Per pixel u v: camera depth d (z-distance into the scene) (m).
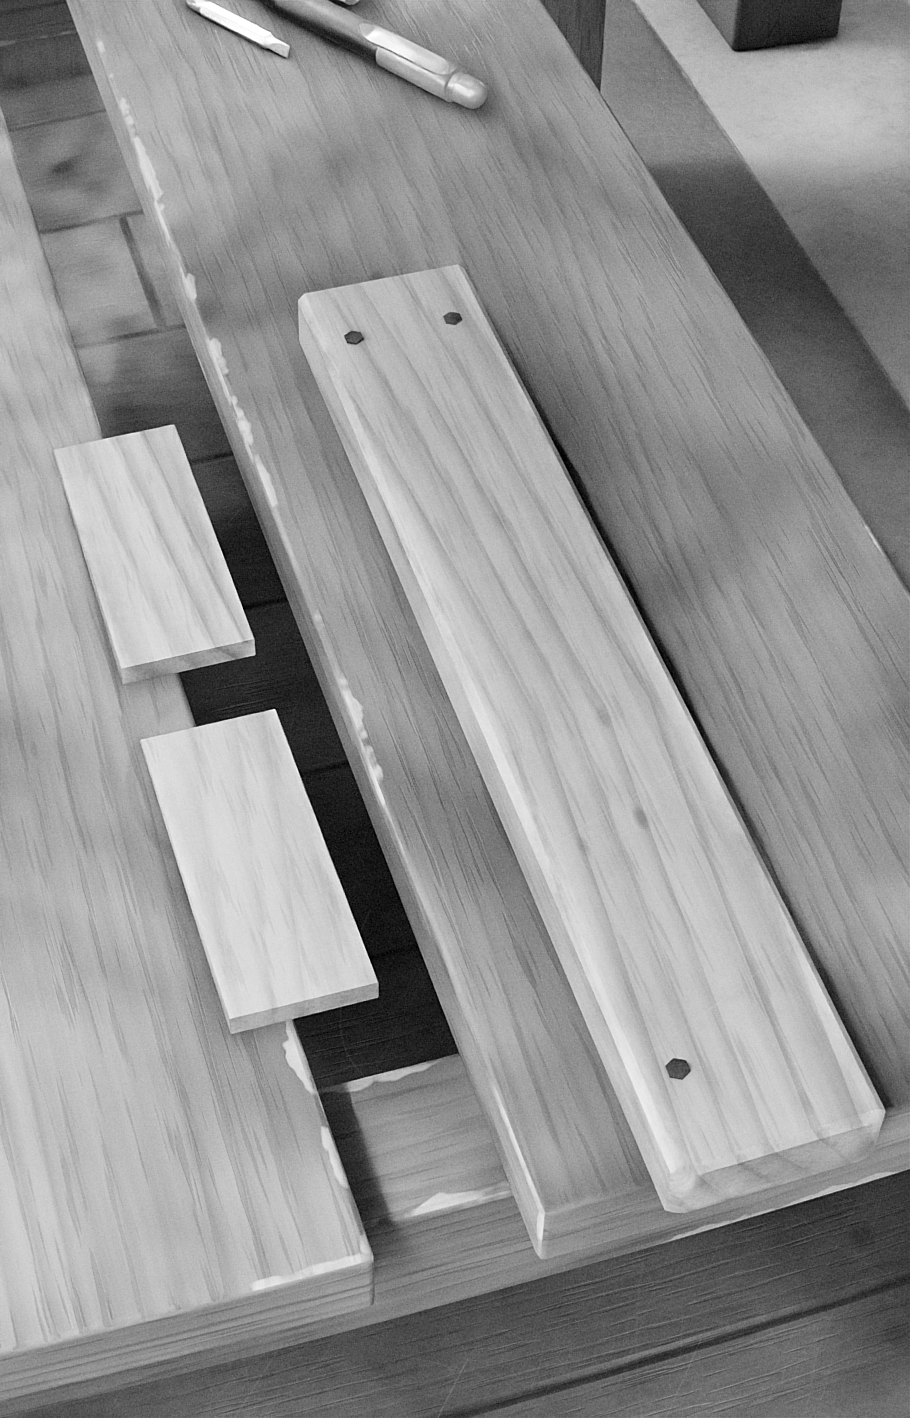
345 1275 0.521
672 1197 0.522
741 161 1.148
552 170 0.776
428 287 0.705
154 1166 0.534
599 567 0.631
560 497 0.648
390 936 0.849
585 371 0.711
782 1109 0.524
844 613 0.648
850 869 0.592
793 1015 0.540
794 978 0.547
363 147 0.783
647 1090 0.527
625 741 0.593
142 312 1.069
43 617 0.643
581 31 1.008
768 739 0.619
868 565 0.660
